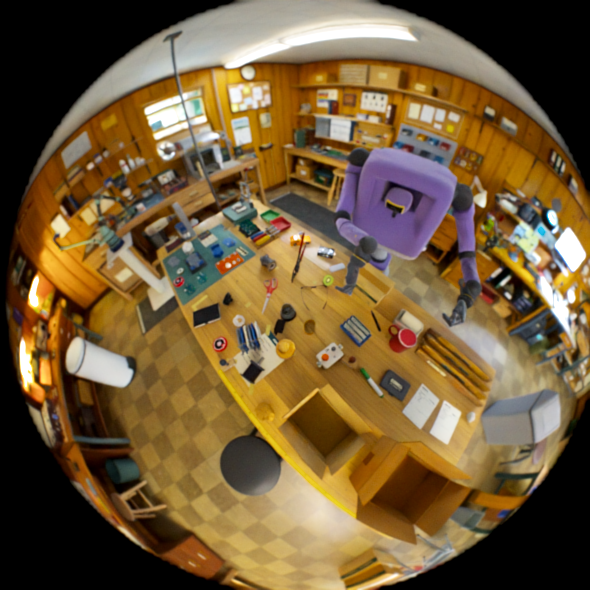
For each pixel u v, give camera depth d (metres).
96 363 0.960
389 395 0.587
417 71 0.948
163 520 0.578
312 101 2.152
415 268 2.093
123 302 1.878
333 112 1.999
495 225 1.110
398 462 0.315
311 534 0.713
